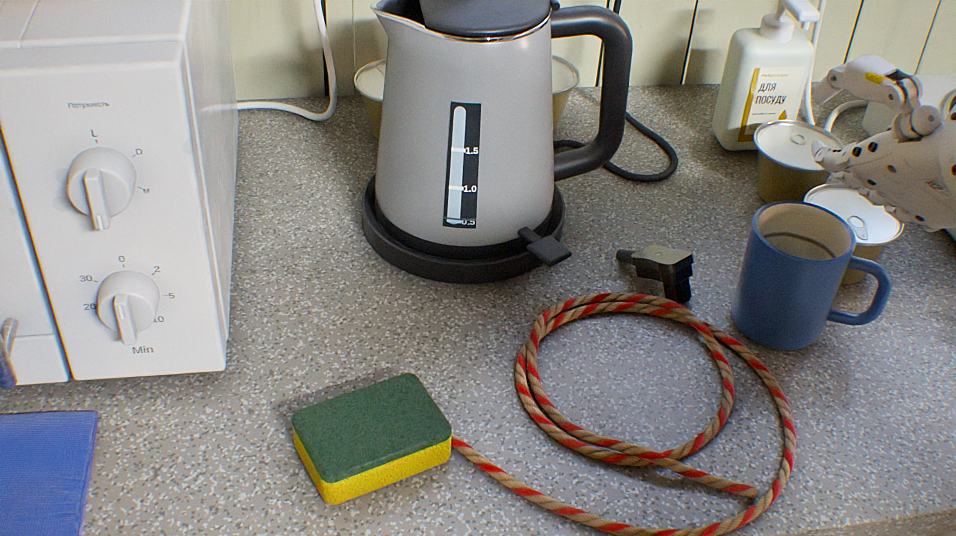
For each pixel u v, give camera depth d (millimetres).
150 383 734
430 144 781
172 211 630
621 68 816
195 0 653
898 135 567
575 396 747
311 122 1024
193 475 671
